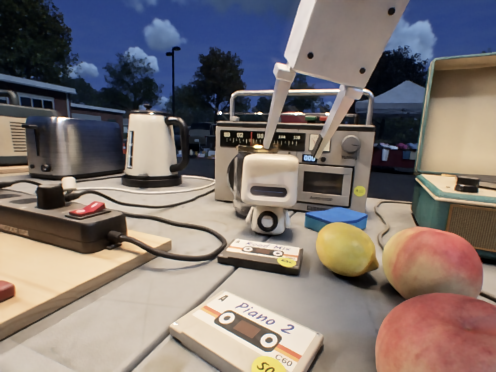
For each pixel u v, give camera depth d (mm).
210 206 595
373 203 700
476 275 223
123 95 36721
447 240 234
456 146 612
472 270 223
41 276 254
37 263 278
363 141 515
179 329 198
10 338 199
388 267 262
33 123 798
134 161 767
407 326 132
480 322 127
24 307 210
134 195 666
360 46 266
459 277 220
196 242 389
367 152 516
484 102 594
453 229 367
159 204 591
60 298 230
